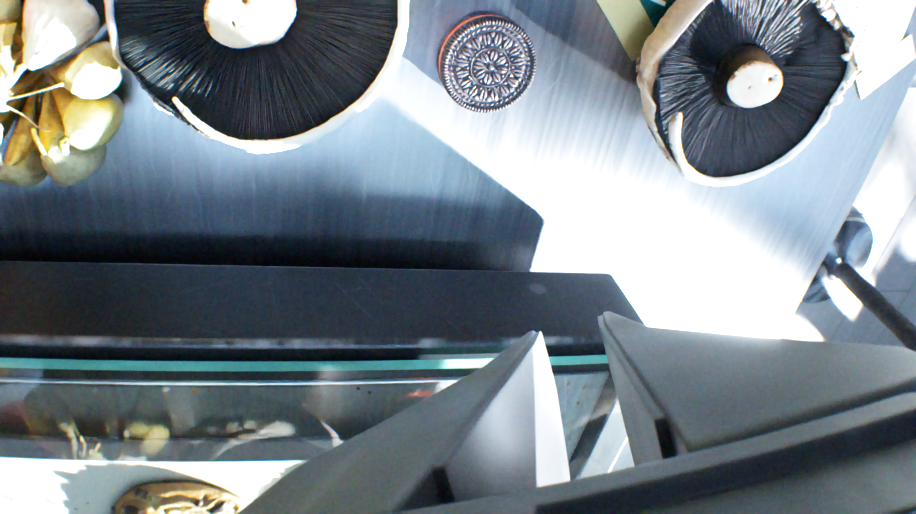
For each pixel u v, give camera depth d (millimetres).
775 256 398
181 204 285
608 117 308
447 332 282
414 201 313
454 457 54
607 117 308
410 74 273
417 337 276
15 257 278
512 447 73
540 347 110
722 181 295
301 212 302
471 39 257
